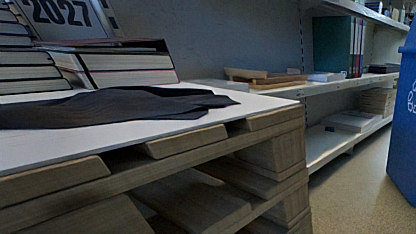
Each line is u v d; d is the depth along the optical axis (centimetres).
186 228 33.7
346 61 132.8
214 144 29.6
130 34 71.4
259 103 39.7
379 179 136.0
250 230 55.0
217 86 69.0
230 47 100.5
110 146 21.0
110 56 45.0
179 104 32.5
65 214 19.7
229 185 47.3
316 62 142.6
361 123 172.2
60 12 54.4
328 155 129.4
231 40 99.9
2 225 16.7
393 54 281.9
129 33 71.2
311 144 142.8
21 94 38.1
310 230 63.6
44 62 39.8
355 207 110.2
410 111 102.3
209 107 34.6
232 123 35.5
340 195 119.0
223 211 36.3
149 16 73.9
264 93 82.3
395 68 205.8
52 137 22.0
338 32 126.4
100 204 21.4
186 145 26.6
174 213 35.3
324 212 105.8
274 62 124.6
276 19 116.6
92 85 44.0
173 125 26.8
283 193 46.7
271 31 116.3
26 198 17.3
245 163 47.6
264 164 44.2
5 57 36.2
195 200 38.6
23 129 23.6
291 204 51.1
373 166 151.5
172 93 37.5
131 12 70.0
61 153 19.0
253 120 33.6
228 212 36.1
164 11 76.8
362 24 131.2
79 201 20.0
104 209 21.7
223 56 99.1
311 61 151.2
